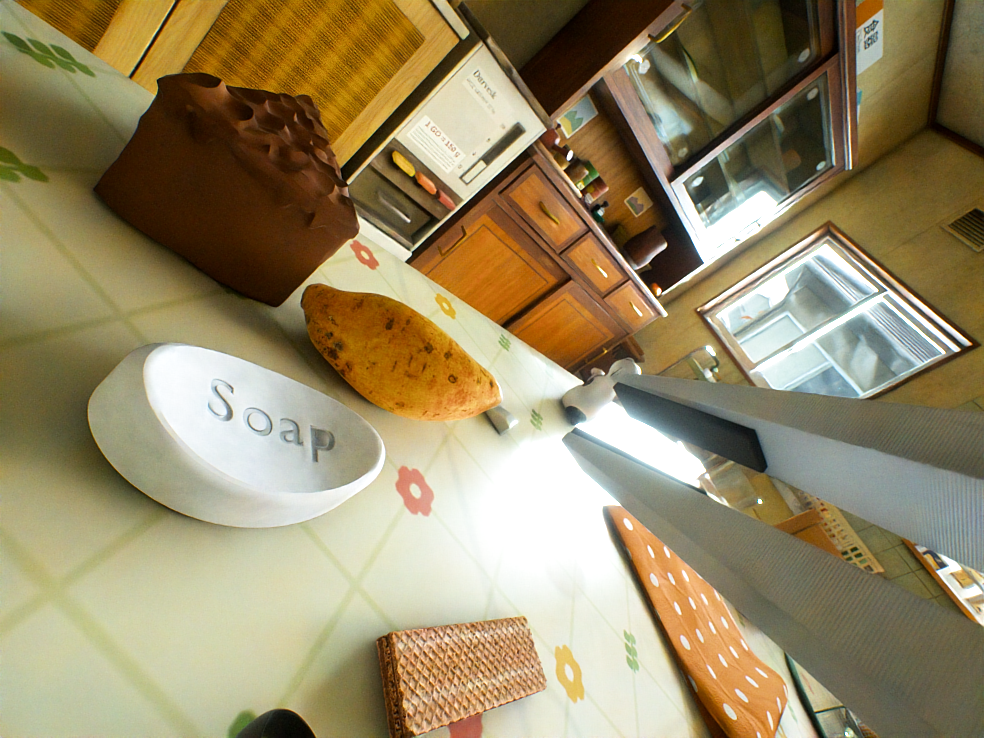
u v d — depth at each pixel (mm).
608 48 1420
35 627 110
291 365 225
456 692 178
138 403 125
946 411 60
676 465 829
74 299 161
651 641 354
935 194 2358
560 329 2209
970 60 2063
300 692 145
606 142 1978
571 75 1480
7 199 164
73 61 230
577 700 247
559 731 223
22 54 208
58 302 157
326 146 231
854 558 1730
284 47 1067
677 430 95
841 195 2616
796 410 72
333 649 161
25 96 196
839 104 1779
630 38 1377
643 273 2465
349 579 182
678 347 2886
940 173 2377
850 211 2561
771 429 74
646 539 455
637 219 2371
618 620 333
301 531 178
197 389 144
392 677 165
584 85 1431
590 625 300
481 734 188
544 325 2151
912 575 1950
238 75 1082
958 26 2012
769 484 1897
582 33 1519
